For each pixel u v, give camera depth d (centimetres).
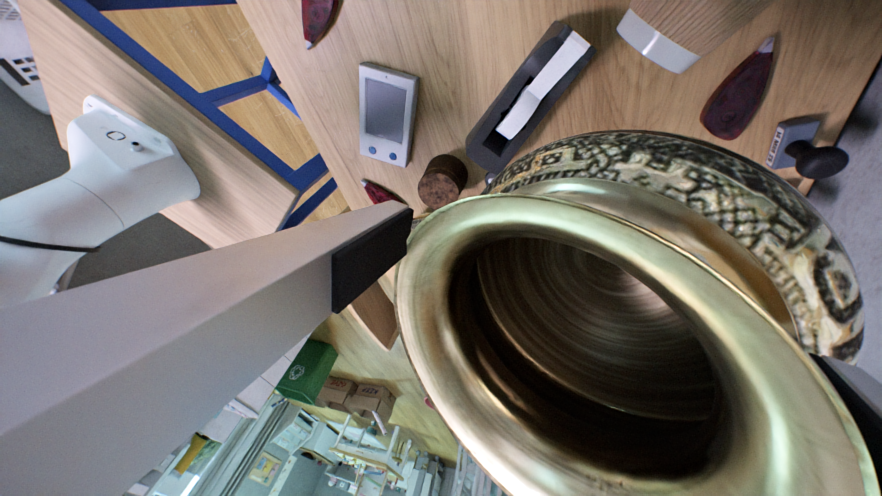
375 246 6.8
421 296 9.9
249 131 143.1
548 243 14.9
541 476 8.8
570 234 5.5
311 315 5.8
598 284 14.2
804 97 27.7
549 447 9.2
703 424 6.5
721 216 6.1
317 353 283.3
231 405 175.6
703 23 20.9
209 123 49.2
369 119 40.0
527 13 29.4
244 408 175.9
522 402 10.5
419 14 31.9
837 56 25.4
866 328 29.4
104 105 51.1
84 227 45.0
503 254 15.2
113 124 52.0
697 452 6.3
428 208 49.3
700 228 6.3
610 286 13.8
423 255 8.7
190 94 49.6
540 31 30.0
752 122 30.0
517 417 10.1
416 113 39.2
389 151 42.1
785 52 26.2
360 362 300.9
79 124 49.1
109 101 51.3
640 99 31.4
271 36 37.9
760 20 25.3
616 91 31.5
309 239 5.7
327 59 37.9
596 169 7.5
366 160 46.5
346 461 428.8
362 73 36.0
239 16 108.7
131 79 46.7
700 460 6.1
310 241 5.7
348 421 452.1
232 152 51.0
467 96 36.0
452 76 35.0
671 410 10.8
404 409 362.2
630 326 13.3
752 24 25.6
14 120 133.7
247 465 438.4
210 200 62.1
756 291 6.0
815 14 24.3
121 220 49.6
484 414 10.2
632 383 12.3
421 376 11.0
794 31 25.2
